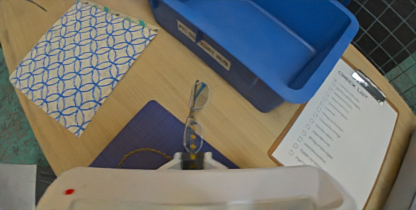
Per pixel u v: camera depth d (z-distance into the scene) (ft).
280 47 1.373
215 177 0.454
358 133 1.177
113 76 1.209
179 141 1.102
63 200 0.346
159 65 1.269
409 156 1.046
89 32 1.324
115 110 1.146
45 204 0.325
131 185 0.417
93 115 1.115
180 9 0.933
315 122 1.184
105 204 0.364
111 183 0.418
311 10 1.214
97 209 0.347
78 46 1.277
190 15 0.922
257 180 0.439
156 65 1.268
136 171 0.471
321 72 0.859
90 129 1.096
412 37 1.177
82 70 1.214
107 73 1.214
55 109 1.110
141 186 0.415
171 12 1.093
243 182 0.434
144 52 1.299
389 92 1.344
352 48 1.467
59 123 1.093
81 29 1.332
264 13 1.487
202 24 0.905
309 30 1.321
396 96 1.339
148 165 1.046
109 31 1.333
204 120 1.160
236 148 1.114
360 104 1.258
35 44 1.289
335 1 1.079
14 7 1.443
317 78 0.845
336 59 0.897
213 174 0.465
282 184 0.420
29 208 1.284
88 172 0.451
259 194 0.392
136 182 0.428
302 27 1.348
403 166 1.043
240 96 1.227
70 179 0.417
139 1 1.474
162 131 1.116
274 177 0.447
